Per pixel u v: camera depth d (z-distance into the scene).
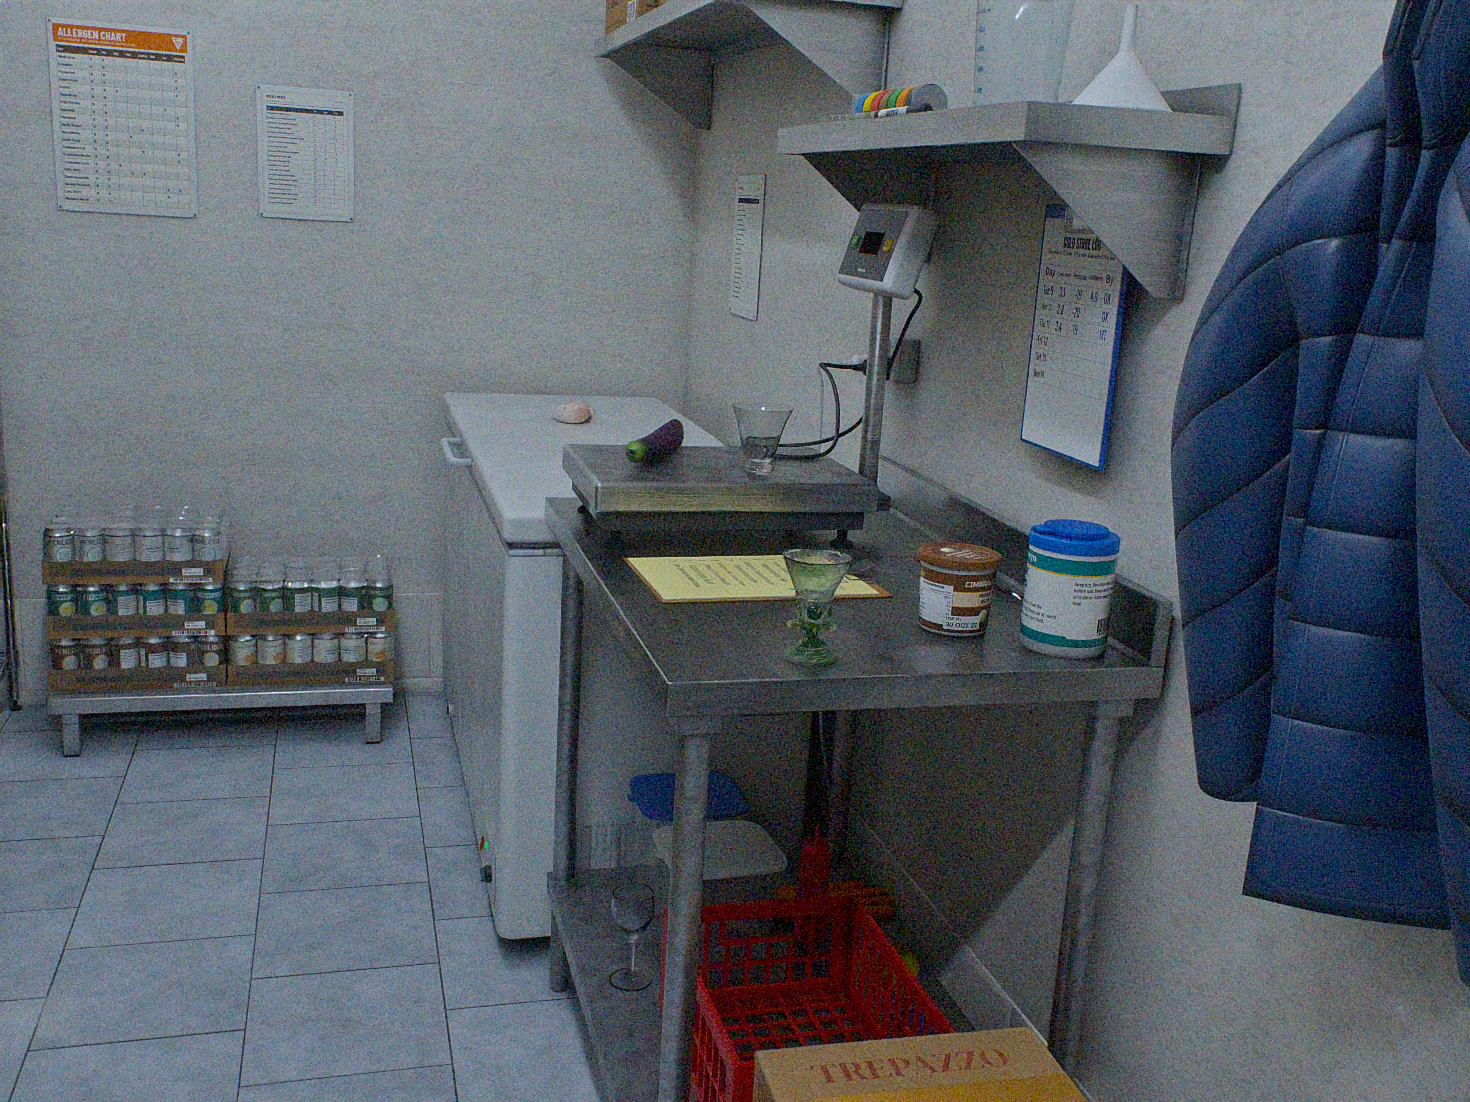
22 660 3.742
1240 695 1.325
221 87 3.537
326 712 3.850
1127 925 1.786
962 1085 1.526
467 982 2.587
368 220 3.704
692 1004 1.655
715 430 3.710
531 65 3.716
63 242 3.529
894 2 2.456
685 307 3.981
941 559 1.715
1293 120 1.467
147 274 3.597
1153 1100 1.734
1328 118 1.416
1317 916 1.441
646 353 3.984
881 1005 2.186
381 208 3.705
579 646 2.419
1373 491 1.126
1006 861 2.108
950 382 2.286
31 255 3.518
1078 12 1.887
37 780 3.326
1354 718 1.145
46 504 3.667
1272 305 1.209
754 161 3.346
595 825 2.629
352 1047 2.375
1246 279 1.216
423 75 3.653
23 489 3.644
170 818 3.169
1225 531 1.290
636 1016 2.117
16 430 3.606
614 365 3.968
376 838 3.131
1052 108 1.496
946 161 2.255
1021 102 1.500
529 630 2.502
